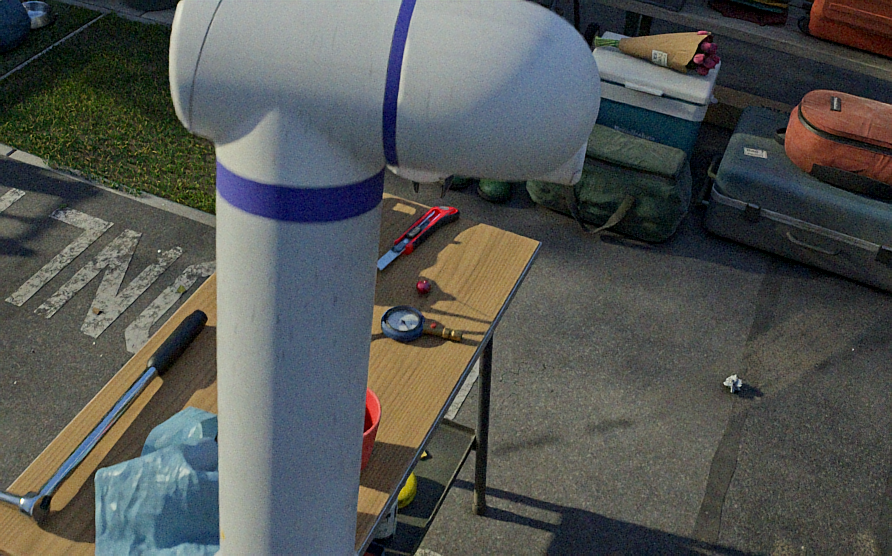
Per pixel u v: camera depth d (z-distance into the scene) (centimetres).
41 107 338.2
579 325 271.7
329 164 62.3
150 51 372.8
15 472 220.6
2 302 262.7
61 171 310.4
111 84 352.7
